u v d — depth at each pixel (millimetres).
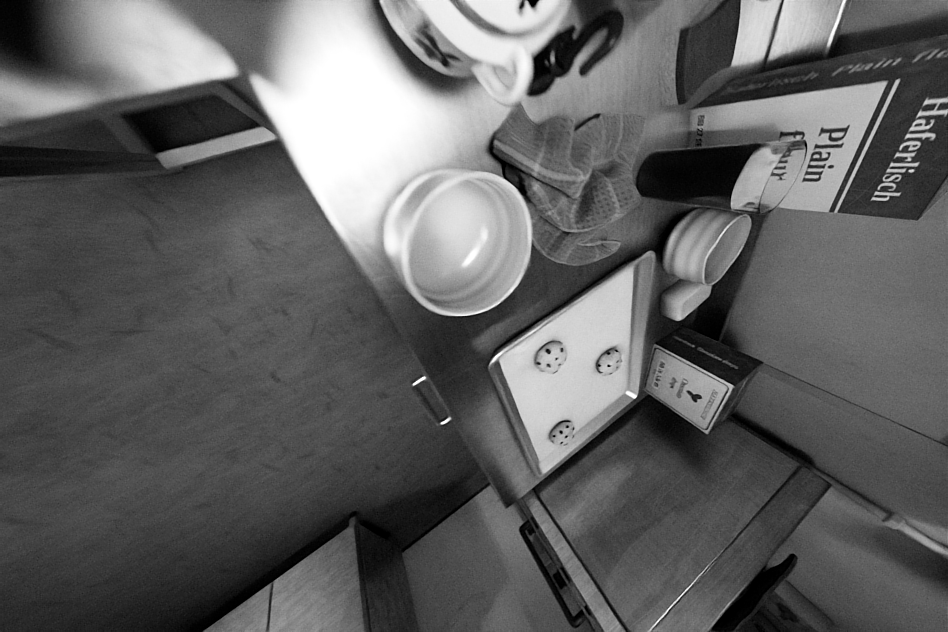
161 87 219
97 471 1009
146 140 659
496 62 150
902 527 528
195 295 919
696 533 547
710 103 337
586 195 310
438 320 311
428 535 2067
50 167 388
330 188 210
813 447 616
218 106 761
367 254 243
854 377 497
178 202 806
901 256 389
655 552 544
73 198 714
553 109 265
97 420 943
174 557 1315
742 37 339
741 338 636
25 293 746
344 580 1423
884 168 257
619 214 307
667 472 637
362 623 1275
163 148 748
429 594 1808
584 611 788
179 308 914
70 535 1061
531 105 254
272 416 1234
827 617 810
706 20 272
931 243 363
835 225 428
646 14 267
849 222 414
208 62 225
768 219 493
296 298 1068
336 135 197
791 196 322
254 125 810
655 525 574
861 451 542
